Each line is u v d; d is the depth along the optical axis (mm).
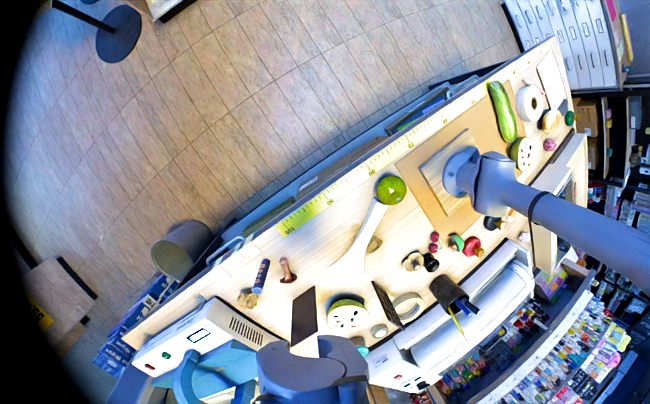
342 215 375
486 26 1440
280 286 357
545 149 579
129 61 654
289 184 944
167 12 651
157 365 204
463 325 450
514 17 1387
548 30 1210
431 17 1263
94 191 661
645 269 76
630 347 1778
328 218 367
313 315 305
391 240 425
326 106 1158
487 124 458
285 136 1109
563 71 563
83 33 440
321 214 361
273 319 364
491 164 313
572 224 156
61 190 520
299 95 1091
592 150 1701
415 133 394
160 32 700
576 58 1149
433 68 1345
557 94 557
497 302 460
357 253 392
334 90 1154
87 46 481
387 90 1265
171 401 220
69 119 509
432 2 1240
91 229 660
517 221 590
